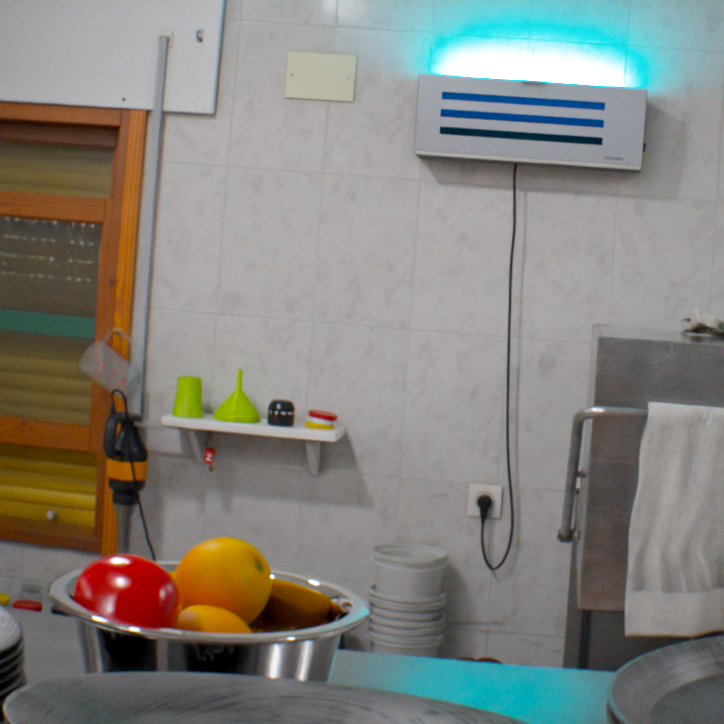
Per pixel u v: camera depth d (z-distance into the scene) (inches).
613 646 142.01
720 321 132.73
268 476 147.78
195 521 147.69
